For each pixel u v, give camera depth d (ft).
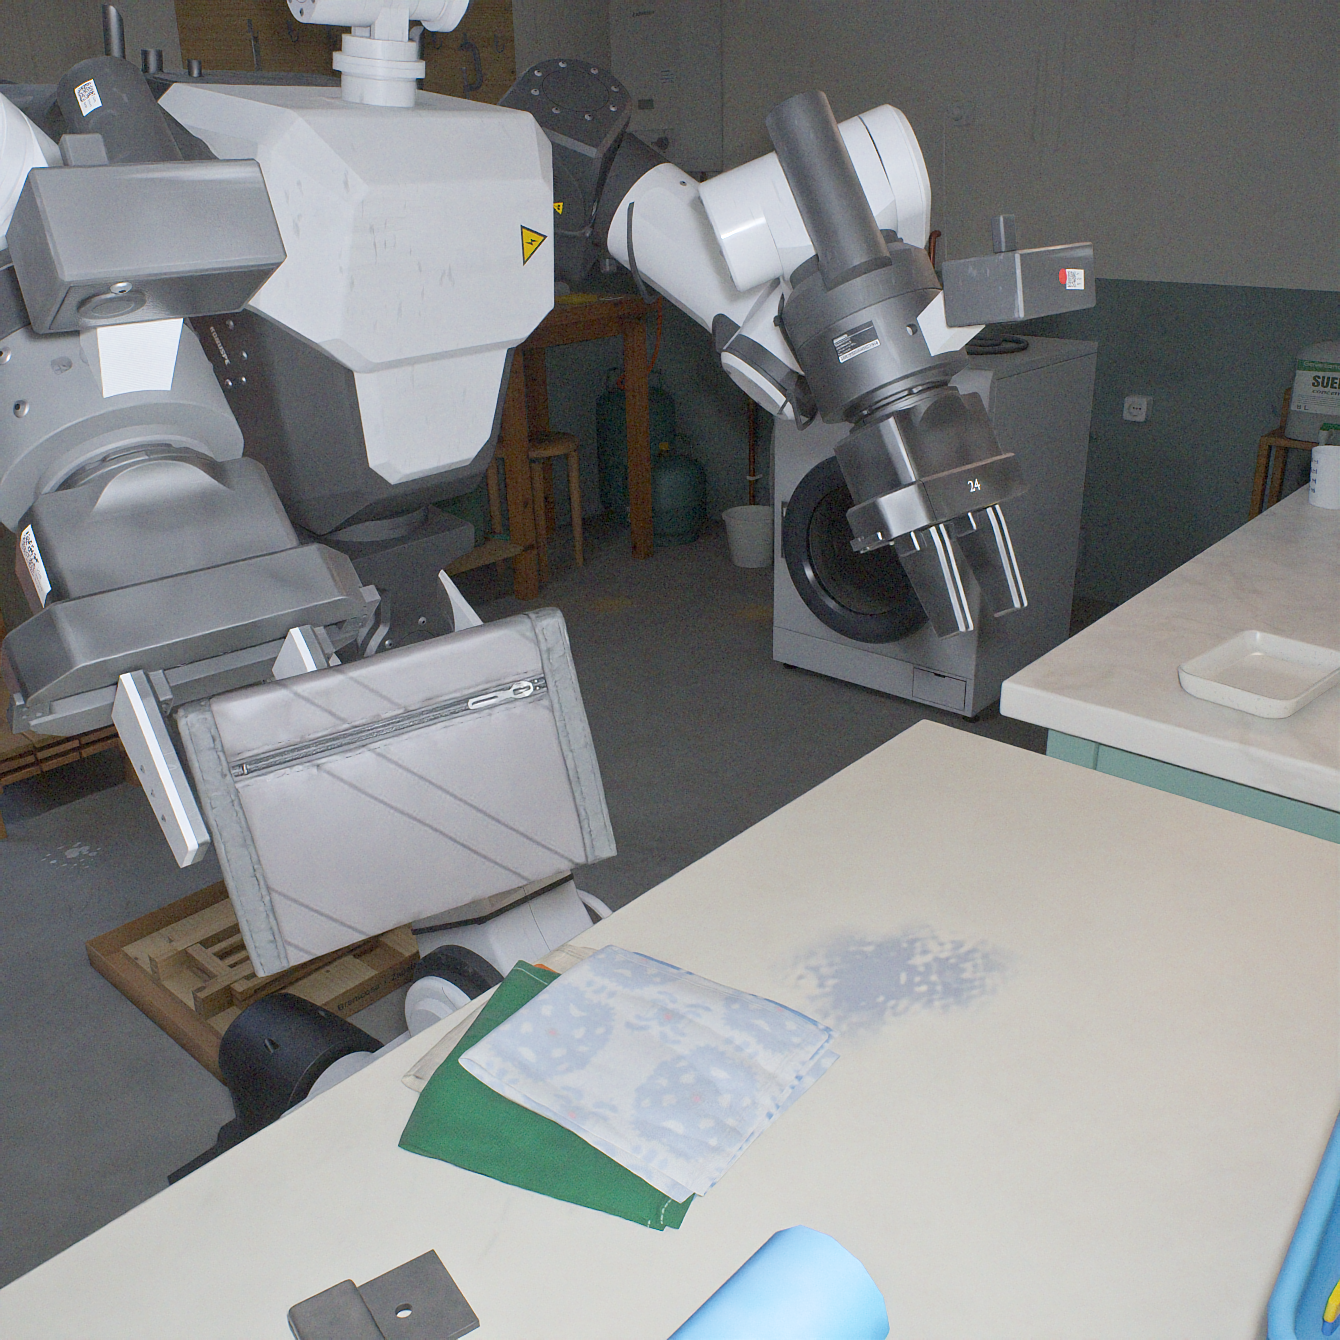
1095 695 3.034
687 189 3.174
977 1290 1.548
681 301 3.227
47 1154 5.537
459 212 2.710
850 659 10.125
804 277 2.202
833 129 2.045
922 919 2.328
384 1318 1.500
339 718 1.296
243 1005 6.370
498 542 12.523
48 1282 1.583
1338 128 9.553
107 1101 5.865
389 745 1.319
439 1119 1.787
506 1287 1.573
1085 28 10.616
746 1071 1.884
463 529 3.312
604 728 9.714
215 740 1.248
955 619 2.169
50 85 2.249
